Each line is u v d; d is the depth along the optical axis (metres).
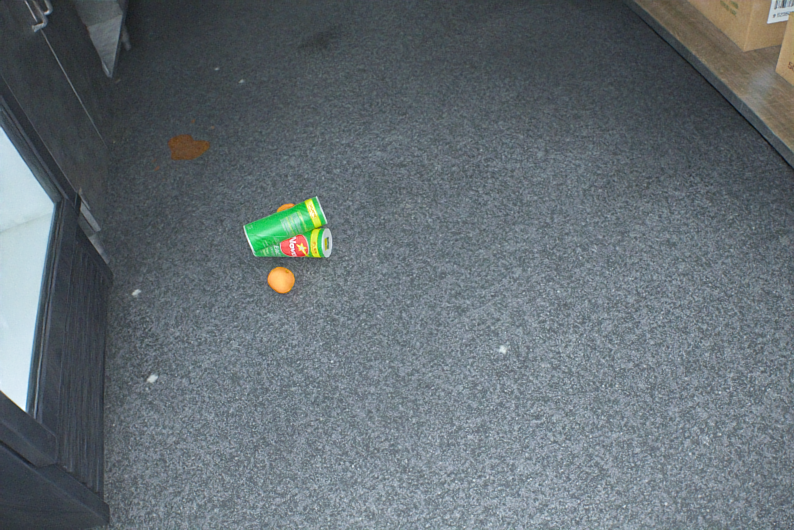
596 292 1.347
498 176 1.609
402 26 2.144
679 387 1.180
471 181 1.612
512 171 1.613
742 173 1.497
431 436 1.202
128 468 1.245
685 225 1.423
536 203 1.533
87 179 1.510
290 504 1.155
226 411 1.300
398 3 2.256
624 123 1.670
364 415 1.250
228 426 1.277
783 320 1.229
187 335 1.440
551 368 1.252
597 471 1.107
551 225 1.482
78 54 1.644
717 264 1.342
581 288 1.360
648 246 1.402
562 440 1.155
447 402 1.241
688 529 1.013
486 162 1.648
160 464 1.242
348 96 1.924
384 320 1.386
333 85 1.975
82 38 1.704
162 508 1.181
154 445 1.272
